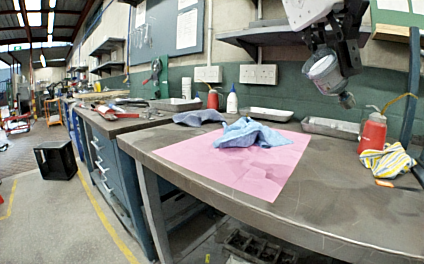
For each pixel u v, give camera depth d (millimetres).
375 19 467
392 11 405
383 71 525
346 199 217
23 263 490
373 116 345
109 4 2013
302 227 180
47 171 1538
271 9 775
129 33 1740
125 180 687
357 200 209
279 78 846
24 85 4648
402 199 183
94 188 1524
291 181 282
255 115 773
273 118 729
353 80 623
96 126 683
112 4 2024
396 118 523
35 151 1364
